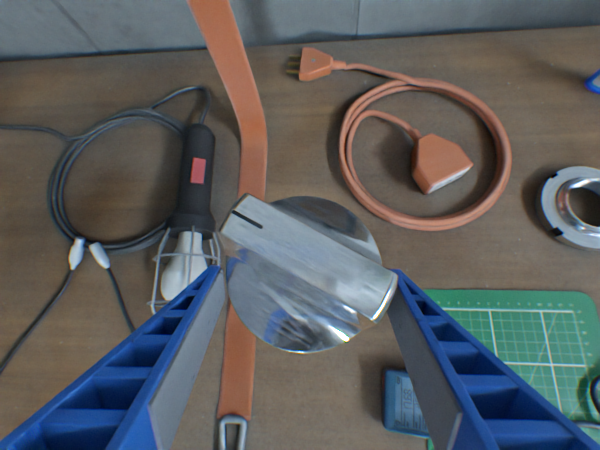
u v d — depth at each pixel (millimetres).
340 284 96
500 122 387
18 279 385
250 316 119
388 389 295
